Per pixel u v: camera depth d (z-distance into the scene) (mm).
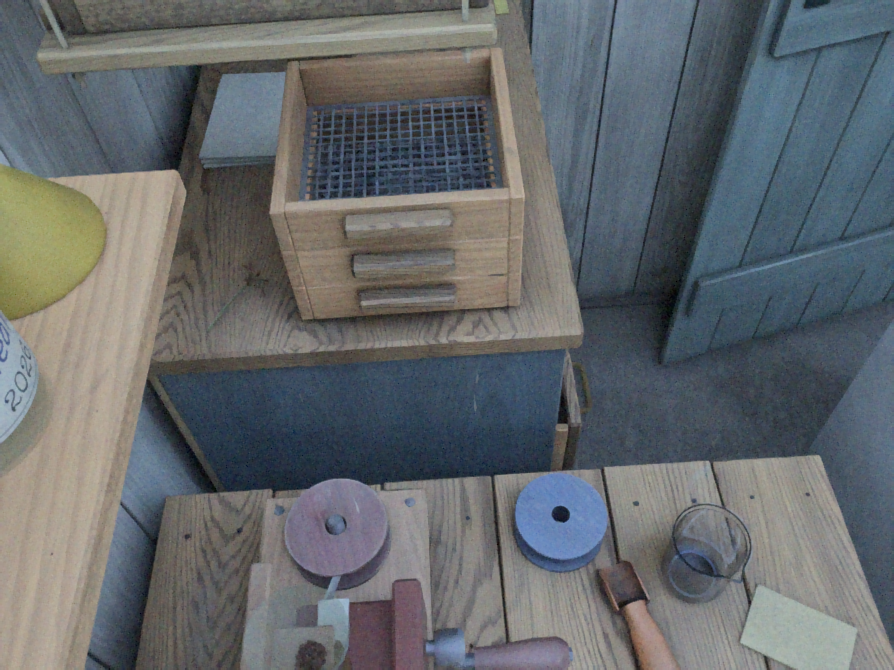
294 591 682
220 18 519
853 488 1174
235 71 1027
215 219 864
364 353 762
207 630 737
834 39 1169
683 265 1874
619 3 1332
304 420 862
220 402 825
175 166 986
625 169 1626
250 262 824
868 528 1118
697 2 1344
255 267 819
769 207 1470
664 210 1725
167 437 899
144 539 815
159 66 522
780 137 1329
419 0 516
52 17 498
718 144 1586
